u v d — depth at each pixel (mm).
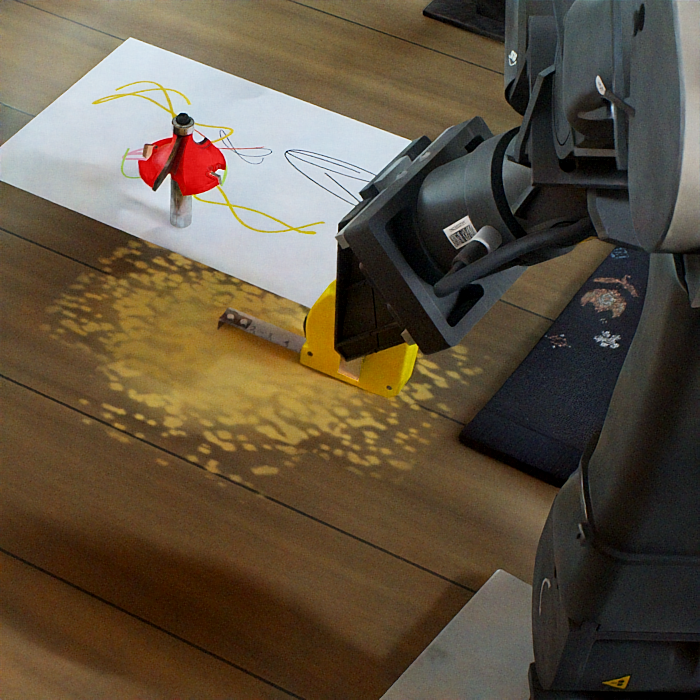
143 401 1020
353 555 946
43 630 909
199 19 1278
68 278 1090
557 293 1088
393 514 966
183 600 924
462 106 1214
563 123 787
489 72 1241
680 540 667
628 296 1077
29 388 1026
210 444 998
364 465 990
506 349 1054
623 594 693
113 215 1129
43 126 1190
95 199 1140
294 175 1159
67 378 1032
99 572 935
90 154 1171
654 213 536
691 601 695
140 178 1155
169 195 1143
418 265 912
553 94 811
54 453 992
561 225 849
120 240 1114
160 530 955
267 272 1095
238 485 978
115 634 908
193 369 1037
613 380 1028
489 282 925
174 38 1262
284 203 1140
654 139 538
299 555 945
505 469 989
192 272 1094
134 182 1152
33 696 882
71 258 1102
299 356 1046
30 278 1089
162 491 974
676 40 517
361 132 1191
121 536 952
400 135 1191
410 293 897
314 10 1288
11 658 897
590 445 699
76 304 1074
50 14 1280
